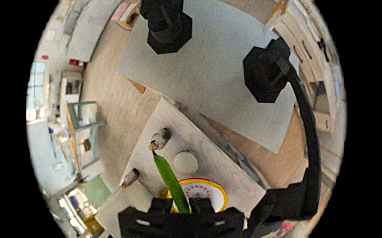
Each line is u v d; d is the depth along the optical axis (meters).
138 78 0.369
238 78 0.304
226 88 0.316
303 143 0.870
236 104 0.316
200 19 0.296
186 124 0.280
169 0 0.181
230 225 0.061
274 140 0.297
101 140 1.637
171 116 0.285
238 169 0.269
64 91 1.005
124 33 1.243
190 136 0.282
